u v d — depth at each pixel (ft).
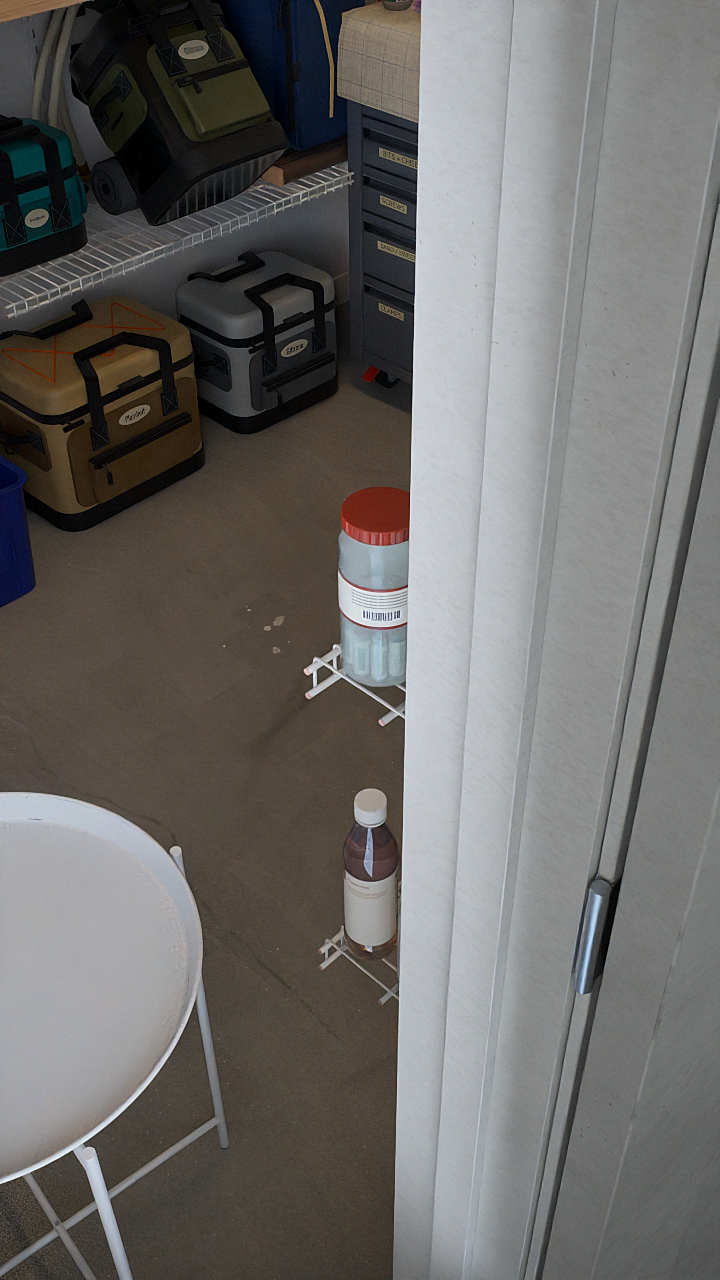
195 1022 6.193
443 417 2.001
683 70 1.438
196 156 7.945
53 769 7.468
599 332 1.701
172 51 7.925
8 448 9.177
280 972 6.405
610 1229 2.937
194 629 8.414
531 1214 3.207
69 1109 3.734
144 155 8.173
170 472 9.598
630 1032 2.450
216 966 6.434
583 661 2.041
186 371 9.261
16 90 8.633
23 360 8.831
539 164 1.591
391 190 9.398
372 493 3.428
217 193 8.606
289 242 11.128
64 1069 3.832
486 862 2.464
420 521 2.167
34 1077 3.813
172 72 7.904
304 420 10.387
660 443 1.717
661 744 2.007
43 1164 3.511
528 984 2.651
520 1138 3.020
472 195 1.743
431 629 2.294
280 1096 5.897
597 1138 2.746
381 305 9.965
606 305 1.671
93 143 9.254
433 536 2.162
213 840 7.054
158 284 10.292
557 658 2.084
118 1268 3.982
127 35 7.820
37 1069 3.832
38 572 8.887
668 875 2.137
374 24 8.615
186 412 9.393
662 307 1.610
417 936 2.901
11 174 7.732
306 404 10.480
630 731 2.077
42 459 8.882
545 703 2.162
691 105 1.451
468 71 1.649
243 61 8.140
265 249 10.961
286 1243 5.390
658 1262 3.448
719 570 1.747
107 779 7.405
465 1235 3.449
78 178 8.203
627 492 1.802
